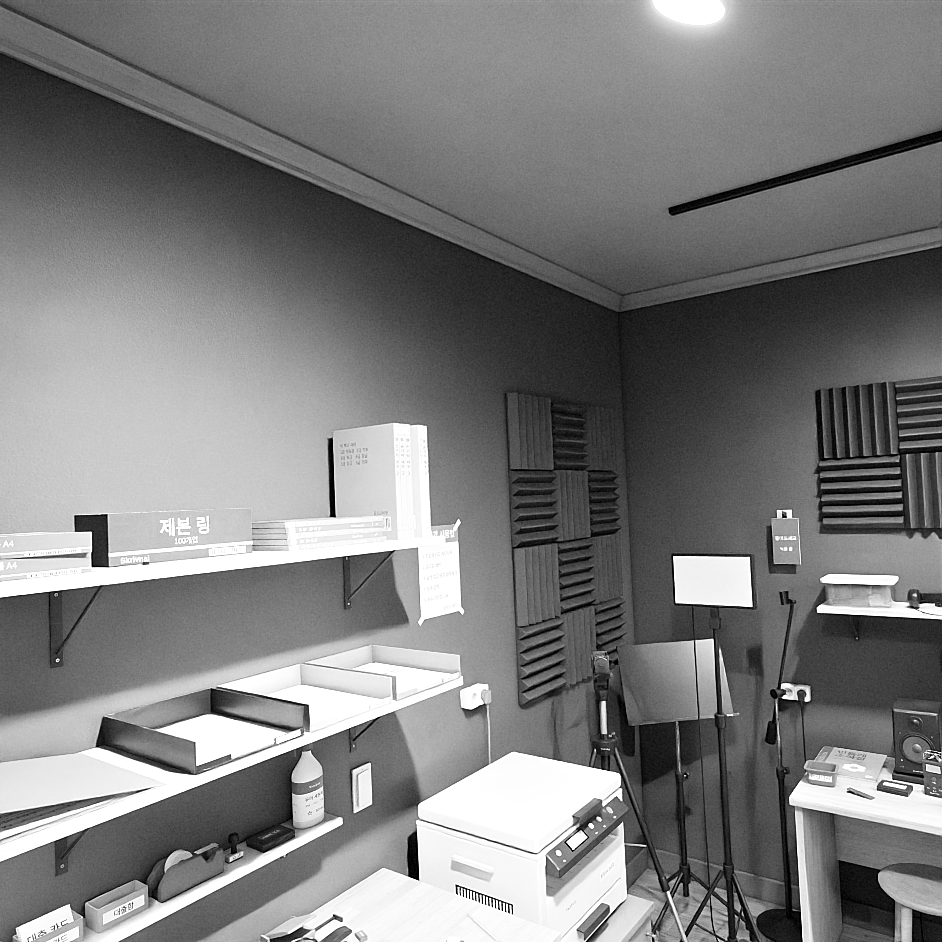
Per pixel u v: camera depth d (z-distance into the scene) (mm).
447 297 2551
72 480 1492
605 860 2198
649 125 1961
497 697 2657
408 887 2022
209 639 1724
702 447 3434
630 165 2195
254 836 1751
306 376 2012
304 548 1637
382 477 1919
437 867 2098
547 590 2931
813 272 3146
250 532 1603
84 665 1491
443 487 2472
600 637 3285
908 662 2933
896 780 2697
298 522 1634
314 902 1931
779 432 3229
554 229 2696
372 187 2220
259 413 1877
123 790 1217
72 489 1491
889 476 2947
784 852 3040
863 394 3001
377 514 1929
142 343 1631
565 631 3006
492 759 2610
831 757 2932
